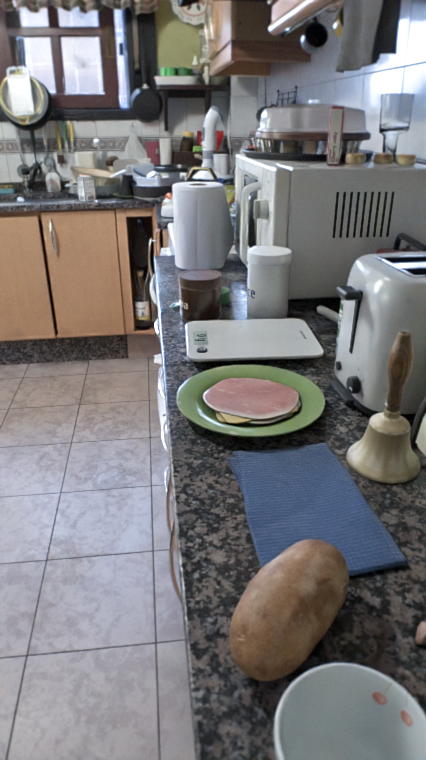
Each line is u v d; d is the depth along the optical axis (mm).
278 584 365
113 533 1696
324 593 368
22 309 2663
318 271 1047
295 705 295
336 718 313
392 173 976
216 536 488
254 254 945
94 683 1235
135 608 1433
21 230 2486
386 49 751
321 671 298
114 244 2574
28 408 2429
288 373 759
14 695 1205
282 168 952
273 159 1125
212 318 995
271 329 915
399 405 550
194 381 738
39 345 2831
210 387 735
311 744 310
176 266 1375
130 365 2850
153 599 1461
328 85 1678
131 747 1103
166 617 1407
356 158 1032
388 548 463
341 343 727
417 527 497
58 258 2570
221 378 755
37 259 2559
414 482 559
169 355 860
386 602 419
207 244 1307
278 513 511
